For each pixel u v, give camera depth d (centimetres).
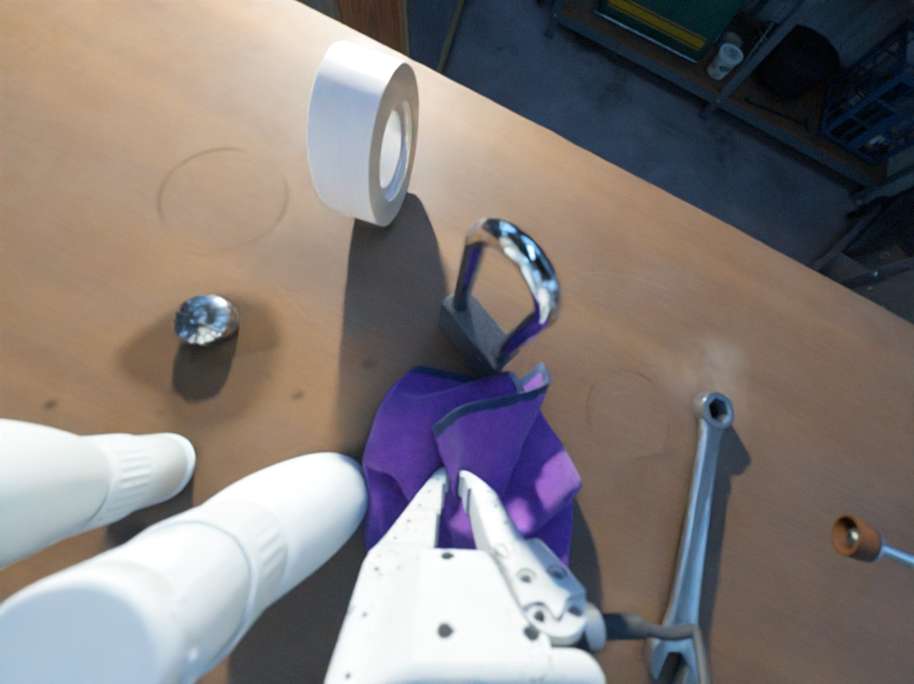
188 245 19.3
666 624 17.3
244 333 18.4
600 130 142.4
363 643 7.4
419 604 7.7
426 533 11.4
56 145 19.6
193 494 16.2
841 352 24.4
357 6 60.6
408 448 15.3
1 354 16.4
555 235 23.2
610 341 21.7
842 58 157.2
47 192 18.8
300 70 23.6
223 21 23.8
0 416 15.8
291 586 10.3
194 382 17.4
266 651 15.0
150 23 22.8
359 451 17.8
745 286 24.6
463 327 16.0
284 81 23.2
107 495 11.8
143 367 17.2
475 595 8.0
